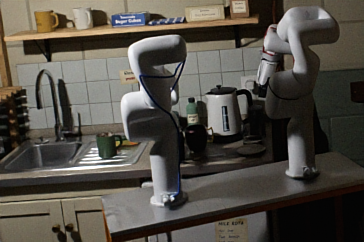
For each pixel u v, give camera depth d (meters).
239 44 2.945
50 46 2.958
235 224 2.529
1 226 2.561
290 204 2.133
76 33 2.739
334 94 2.999
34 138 3.027
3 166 2.646
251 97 2.822
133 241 2.564
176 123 2.074
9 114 2.973
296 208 3.115
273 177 2.294
